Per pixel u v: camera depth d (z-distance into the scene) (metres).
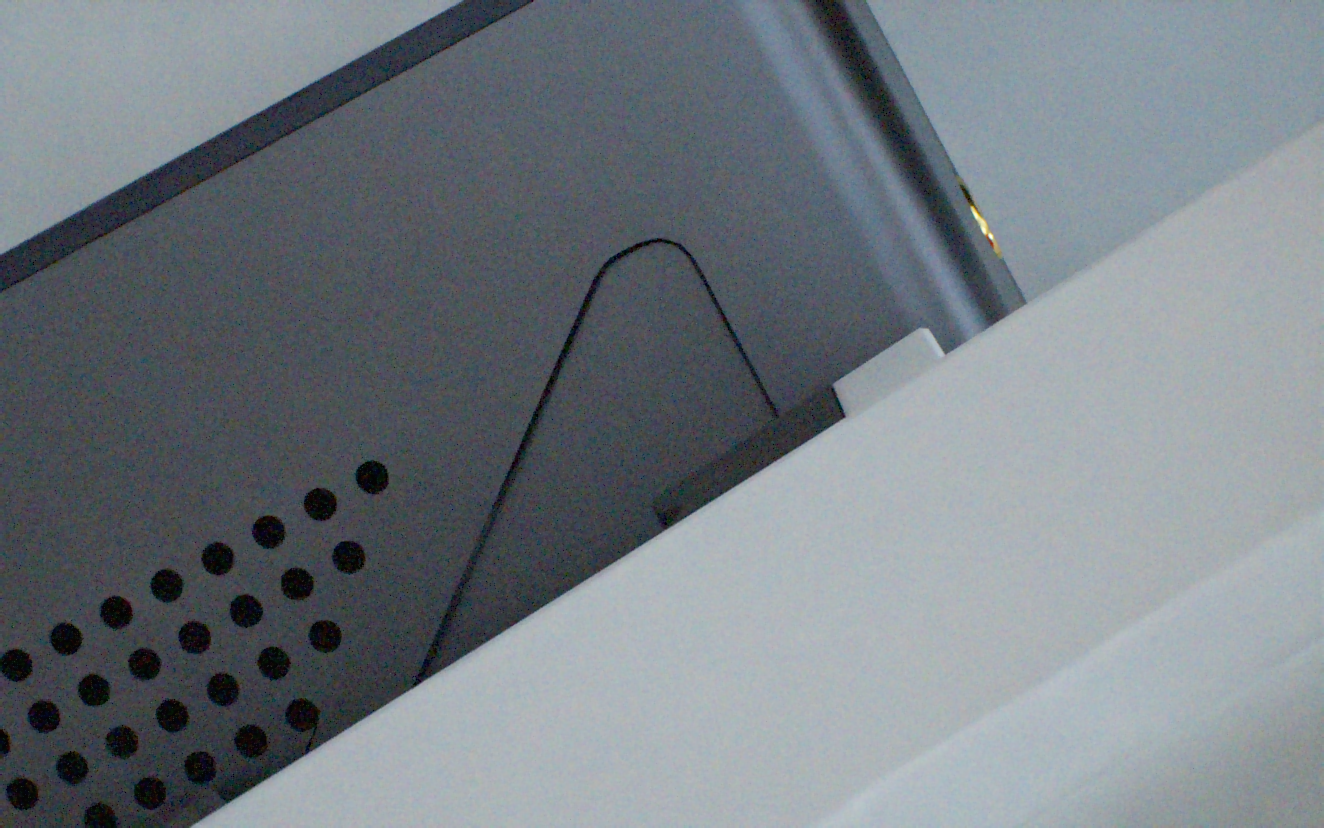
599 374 0.172
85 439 0.173
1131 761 0.083
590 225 0.170
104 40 0.215
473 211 0.170
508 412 0.171
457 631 0.173
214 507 0.173
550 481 0.172
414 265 0.171
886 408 0.112
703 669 0.099
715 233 0.169
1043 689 0.083
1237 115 0.209
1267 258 0.103
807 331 0.169
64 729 0.174
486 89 0.170
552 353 0.171
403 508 0.172
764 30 0.168
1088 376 0.103
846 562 0.101
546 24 0.169
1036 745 0.083
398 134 0.170
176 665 0.174
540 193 0.170
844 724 0.089
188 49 0.215
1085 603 0.086
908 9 0.210
